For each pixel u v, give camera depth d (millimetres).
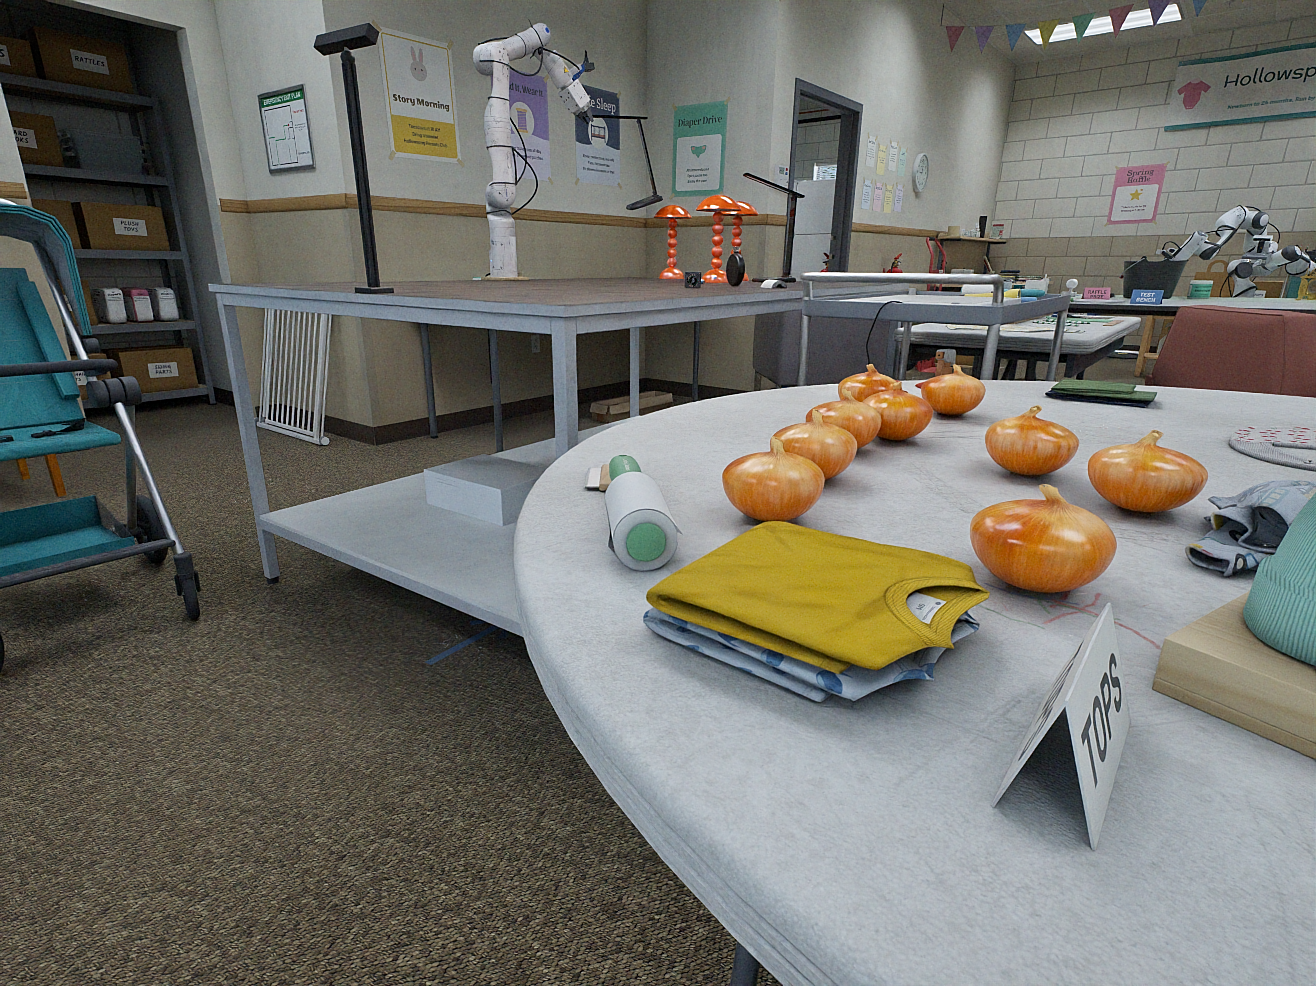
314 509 2224
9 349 1950
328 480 3295
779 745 351
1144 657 434
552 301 1376
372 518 2151
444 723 1580
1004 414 1121
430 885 1176
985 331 2464
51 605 2108
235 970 1041
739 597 410
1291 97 6817
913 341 2503
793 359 4068
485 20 3946
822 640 367
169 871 1205
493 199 2589
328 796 1367
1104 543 475
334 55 3374
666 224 5159
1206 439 968
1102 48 7484
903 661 388
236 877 1193
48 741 1525
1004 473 807
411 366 3993
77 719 1595
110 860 1228
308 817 1317
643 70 4957
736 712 376
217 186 4005
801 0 4505
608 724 368
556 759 1468
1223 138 7166
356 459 3642
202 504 2964
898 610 395
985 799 318
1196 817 310
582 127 4625
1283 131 6908
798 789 322
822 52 4819
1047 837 298
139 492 3107
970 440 956
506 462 2335
